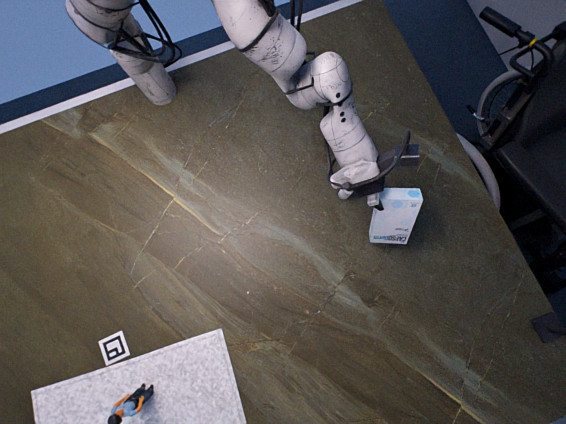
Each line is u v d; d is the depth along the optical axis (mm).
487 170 1141
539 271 1242
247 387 728
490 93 1576
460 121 1820
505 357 730
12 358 750
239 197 814
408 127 842
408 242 784
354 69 878
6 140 857
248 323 755
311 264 779
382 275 770
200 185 822
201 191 819
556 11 1513
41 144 853
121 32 513
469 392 718
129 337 754
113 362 744
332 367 733
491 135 1152
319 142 839
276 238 792
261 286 771
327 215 801
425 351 736
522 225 1166
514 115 995
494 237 783
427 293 760
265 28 355
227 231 798
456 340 739
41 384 738
